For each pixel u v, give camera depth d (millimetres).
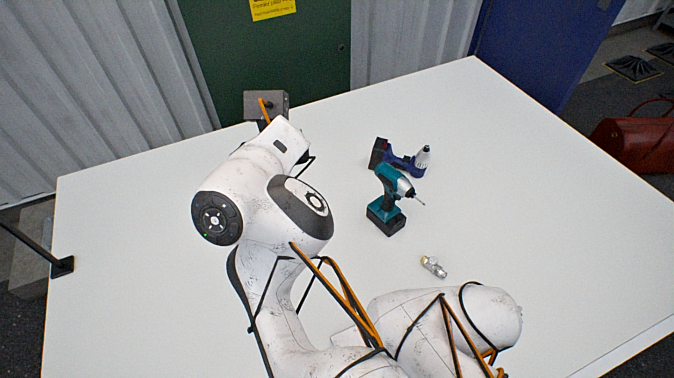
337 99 1565
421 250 1072
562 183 1219
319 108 1528
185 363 890
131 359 901
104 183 1291
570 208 1152
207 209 398
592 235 1085
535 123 1420
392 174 954
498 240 1085
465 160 1303
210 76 1651
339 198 1210
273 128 501
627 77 2948
